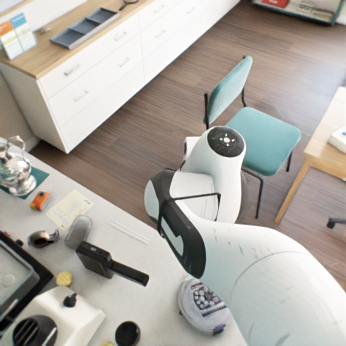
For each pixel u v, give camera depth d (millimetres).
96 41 2121
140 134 2633
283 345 247
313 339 237
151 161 2455
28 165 1117
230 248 352
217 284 357
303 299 263
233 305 320
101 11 2251
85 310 828
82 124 2378
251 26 3672
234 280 326
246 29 3633
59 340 740
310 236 2059
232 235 365
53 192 1175
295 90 2961
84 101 2283
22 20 1861
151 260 1012
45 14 2132
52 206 1138
